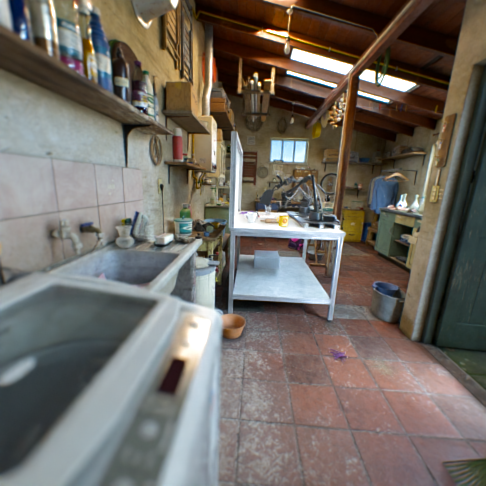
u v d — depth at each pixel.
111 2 1.317
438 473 1.138
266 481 1.083
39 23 0.721
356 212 5.744
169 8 1.627
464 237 1.840
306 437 1.279
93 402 0.334
